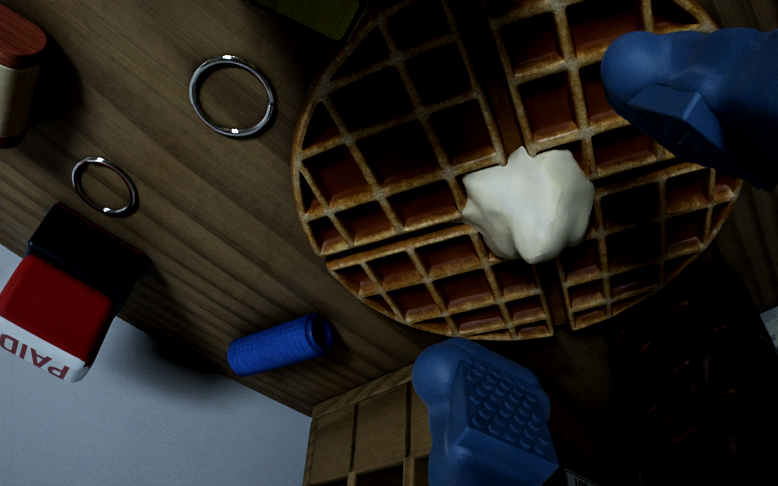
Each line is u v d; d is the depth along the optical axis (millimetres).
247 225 209
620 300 206
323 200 174
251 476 292
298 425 342
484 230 176
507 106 150
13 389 207
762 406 154
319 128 159
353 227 190
